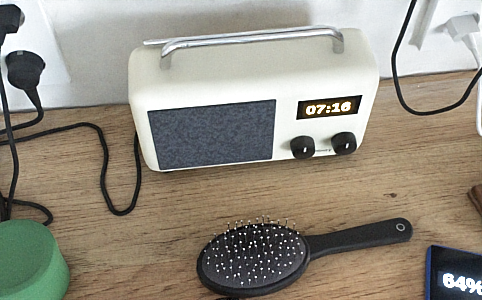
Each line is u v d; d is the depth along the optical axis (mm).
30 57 663
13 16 611
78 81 732
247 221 663
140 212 671
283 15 682
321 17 691
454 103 762
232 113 598
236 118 606
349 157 714
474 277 615
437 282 612
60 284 597
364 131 671
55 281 584
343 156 715
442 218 665
